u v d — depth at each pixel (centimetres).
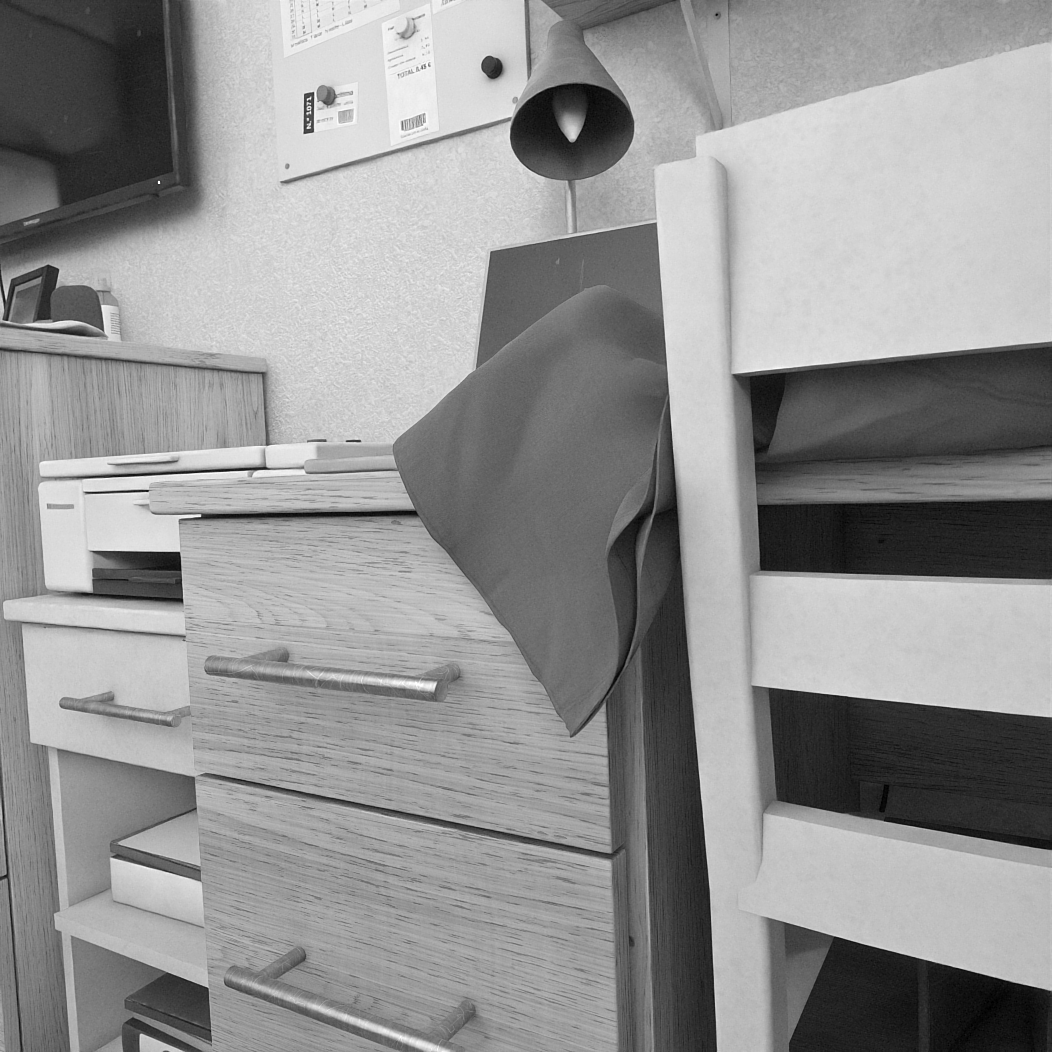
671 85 100.6
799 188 31.8
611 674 37.6
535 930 47.3
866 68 90.2
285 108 128.7
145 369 116.6
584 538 41.7
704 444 34.5
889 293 30.3
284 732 55.8
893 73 88.9
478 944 49.3
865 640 33.0
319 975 55.8
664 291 34.3
